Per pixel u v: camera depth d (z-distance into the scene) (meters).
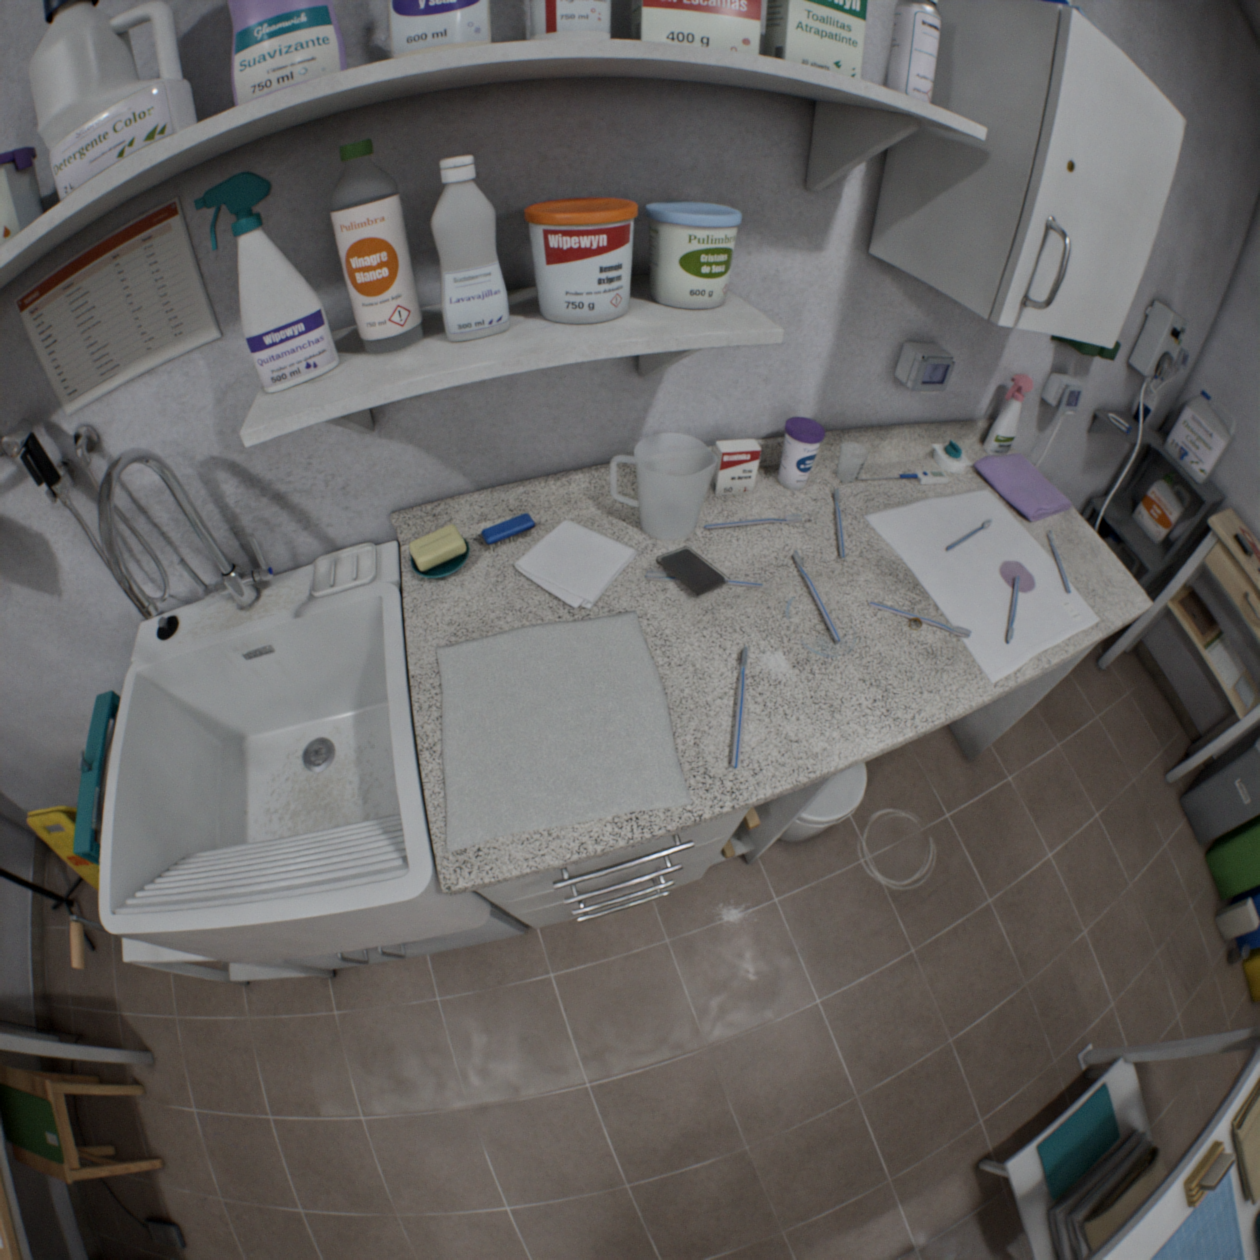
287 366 0.471
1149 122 0.247
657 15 0.297
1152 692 1.724
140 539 0.644
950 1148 0.845
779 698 0.727
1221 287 0.830
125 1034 0.896
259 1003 1.093
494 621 0.802
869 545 0.911
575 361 0.525
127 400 0.509
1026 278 0.483
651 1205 0.838
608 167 0.533
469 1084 1.041
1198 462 1.170
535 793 0.640
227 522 0.745
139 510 0.645
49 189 0.218
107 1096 0.718
